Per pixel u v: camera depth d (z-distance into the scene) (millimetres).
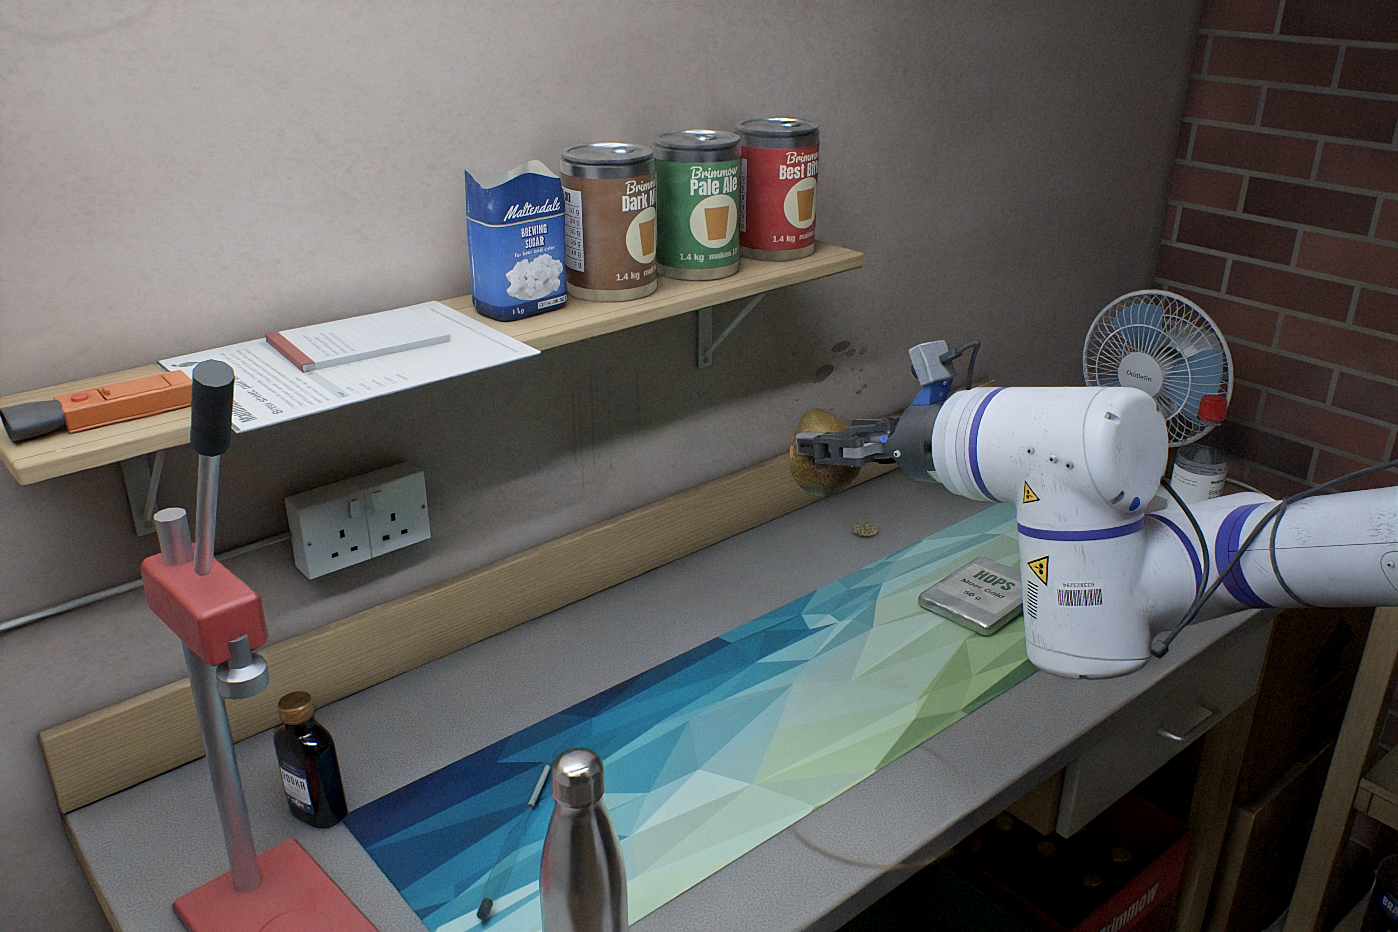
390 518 1317
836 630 1505
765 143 1383
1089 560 939
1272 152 2061
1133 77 2022
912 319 1856
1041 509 952
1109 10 1916
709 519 1679
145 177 1073
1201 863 1880
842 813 1208
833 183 1642
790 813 1206
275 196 1154
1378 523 830
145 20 1031
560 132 1335
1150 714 1487
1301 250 2069
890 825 1192
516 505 1473
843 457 1087
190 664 988
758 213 1420
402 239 1254
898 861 1151
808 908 1095
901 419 1076
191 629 902
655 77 1392
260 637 921
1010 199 1915
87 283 1072
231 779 1044
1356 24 1907
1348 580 857
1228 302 2195
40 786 1201
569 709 1359
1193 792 1853
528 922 1079
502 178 1245
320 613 1343
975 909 1711
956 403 1023
